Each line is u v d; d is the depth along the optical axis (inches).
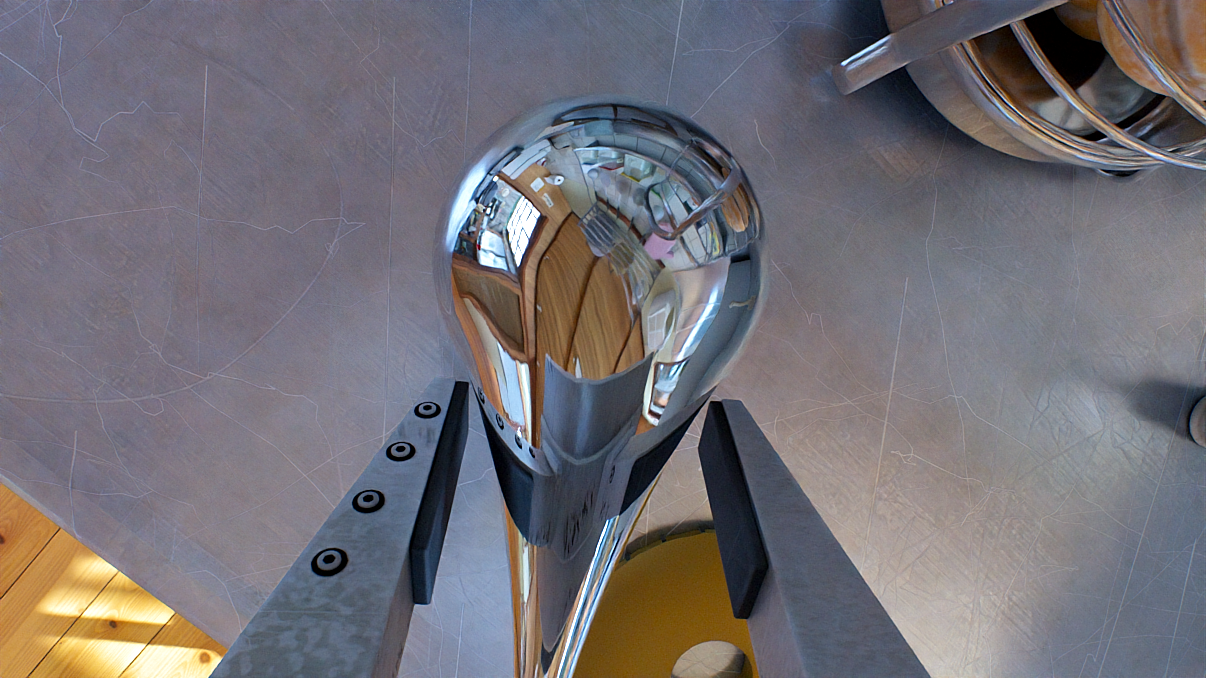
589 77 7.23
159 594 7.52
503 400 3.05
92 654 39.16
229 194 7.01
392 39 6.96
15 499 37.36
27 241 6.86
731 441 3.72
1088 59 7.21
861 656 2.59
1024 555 8.70
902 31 6.11
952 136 7.75
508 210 2.94
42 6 6.54
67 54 6.64
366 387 7.47
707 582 7.87
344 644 2.37
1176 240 8.27
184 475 7.39
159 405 7.25
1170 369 8.53
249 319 7.22
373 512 2.92
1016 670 8.97
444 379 3.86
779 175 7.61
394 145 7.12
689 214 2.94
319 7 6.84
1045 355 8.30
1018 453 8.47
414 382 7.52
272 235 7.12
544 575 3.10
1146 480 8.74
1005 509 8.57
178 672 39.89
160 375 7.21
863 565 8.46
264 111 6.93
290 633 2.37
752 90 7.43
